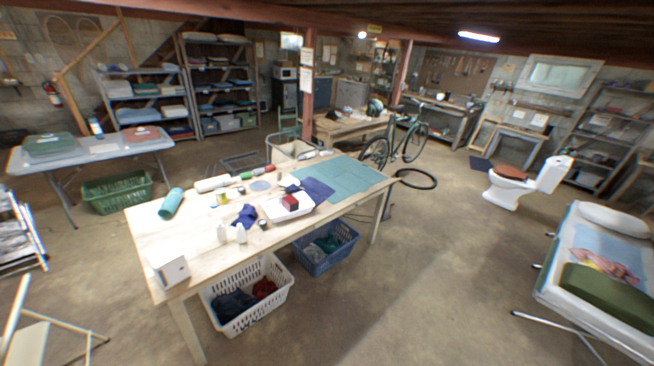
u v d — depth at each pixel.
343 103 7.038
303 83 2.880
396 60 5.588
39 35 3.517
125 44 4.158
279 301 1.890
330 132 3.116
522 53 4.314
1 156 3.464
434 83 5.552
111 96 3.413
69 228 2.435
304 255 2.053
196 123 4.275
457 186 3.853
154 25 4.290
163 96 3.773
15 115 3.701
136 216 1.504
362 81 6.455
